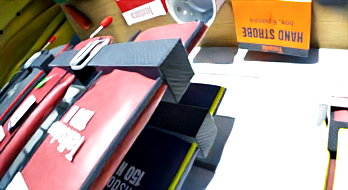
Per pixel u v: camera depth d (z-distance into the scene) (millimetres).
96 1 683
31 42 886
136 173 258
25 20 810
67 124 201
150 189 237
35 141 614
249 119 345
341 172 175
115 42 795
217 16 484
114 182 262
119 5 577
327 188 189
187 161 254
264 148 297
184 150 266
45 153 182
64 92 331
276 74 390
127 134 176
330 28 342
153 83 202
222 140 341
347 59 328
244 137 327
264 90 376
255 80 404
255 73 417
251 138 319
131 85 206
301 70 367
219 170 304
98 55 289
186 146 271
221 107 393
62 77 333
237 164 299
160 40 231
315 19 352
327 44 367
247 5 362
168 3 439
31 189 152
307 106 310
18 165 558
